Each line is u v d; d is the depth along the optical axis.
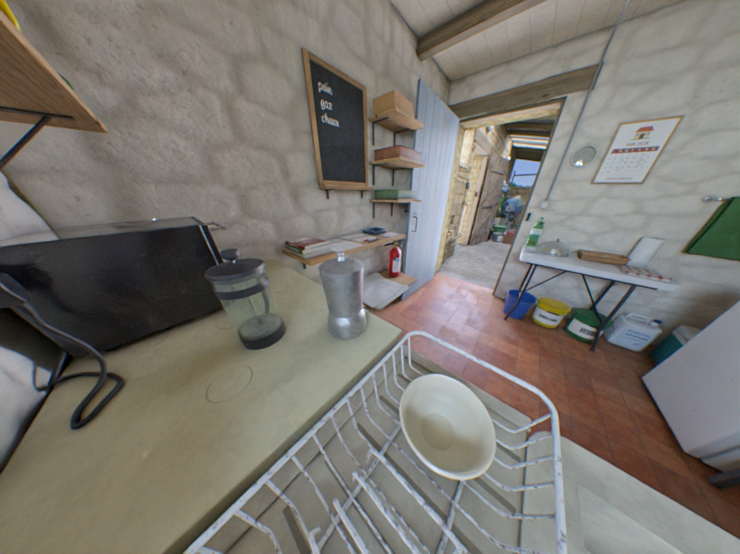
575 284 1.642
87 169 0.464
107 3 0.398
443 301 2.114
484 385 1.152
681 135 1.001
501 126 3.745
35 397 0.253
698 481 0.686
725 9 0.775
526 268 1.876
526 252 1.545
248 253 0.872
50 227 0.444
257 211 0.839
